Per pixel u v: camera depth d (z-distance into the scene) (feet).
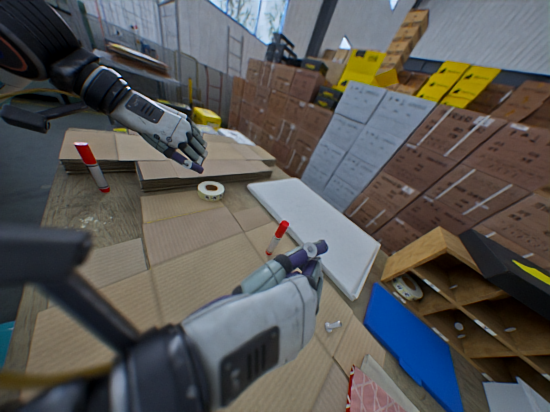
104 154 1.223
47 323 0.545
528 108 8.394
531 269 0.884
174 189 1.375
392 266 1.399
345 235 1.635
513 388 0.824
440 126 3.504
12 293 2.029
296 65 6.023
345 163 5.389
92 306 0.185
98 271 0.721
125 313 0.643
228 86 12.313
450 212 3.692
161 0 7.603
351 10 14.710
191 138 0.825
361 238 1.700
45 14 0.460
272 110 7.415
